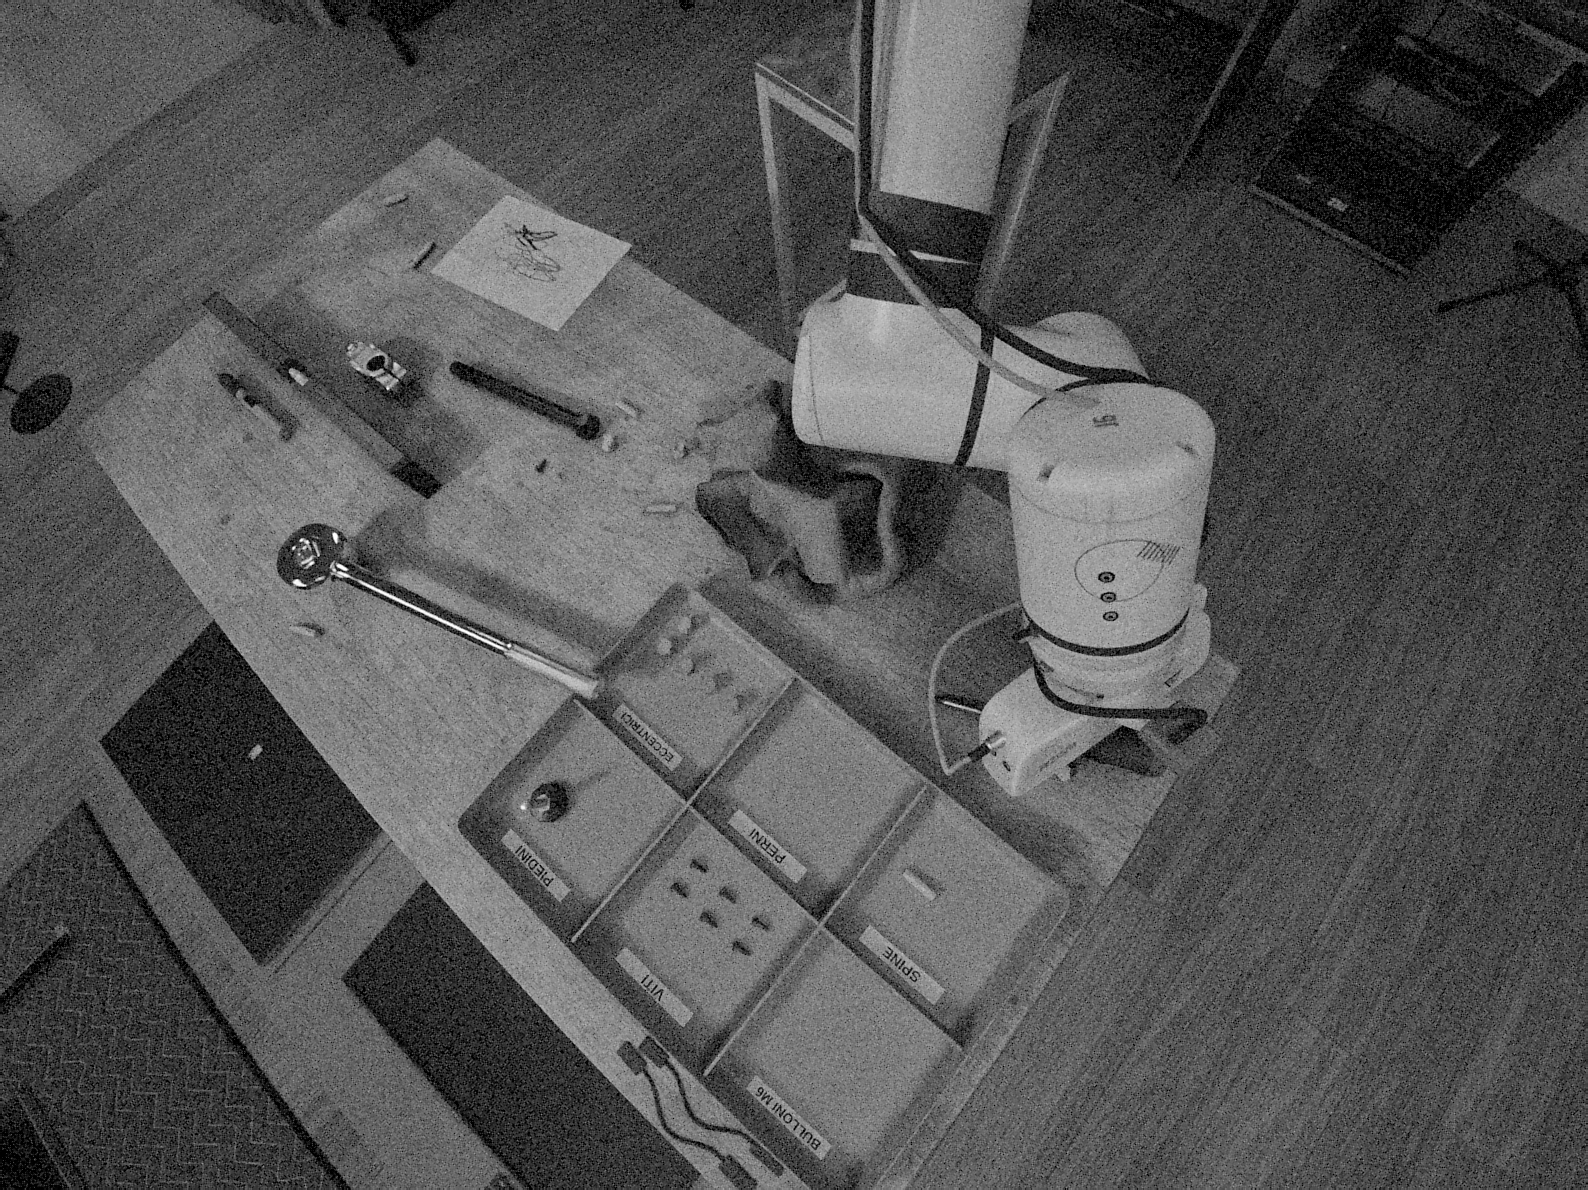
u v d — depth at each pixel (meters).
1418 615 1.279
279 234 1.765
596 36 2.020
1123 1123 1.007
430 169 0.750
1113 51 1.917
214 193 1.849
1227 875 1.130
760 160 1.778
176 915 1.153
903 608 0.542
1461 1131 0.970
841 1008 0.442
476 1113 1.018
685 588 0.535
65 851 1.192
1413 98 1.603
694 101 1.879
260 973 1.111
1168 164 1.735
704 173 1.767
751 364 0.631
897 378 0.373
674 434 0.607
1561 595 1.281
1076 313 0.410
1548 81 1.380
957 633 0.442
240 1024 1.087
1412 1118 0.982
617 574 0.561
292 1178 0.999
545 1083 1.032
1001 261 1.202
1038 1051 1.049
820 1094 0.424
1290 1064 1.023
